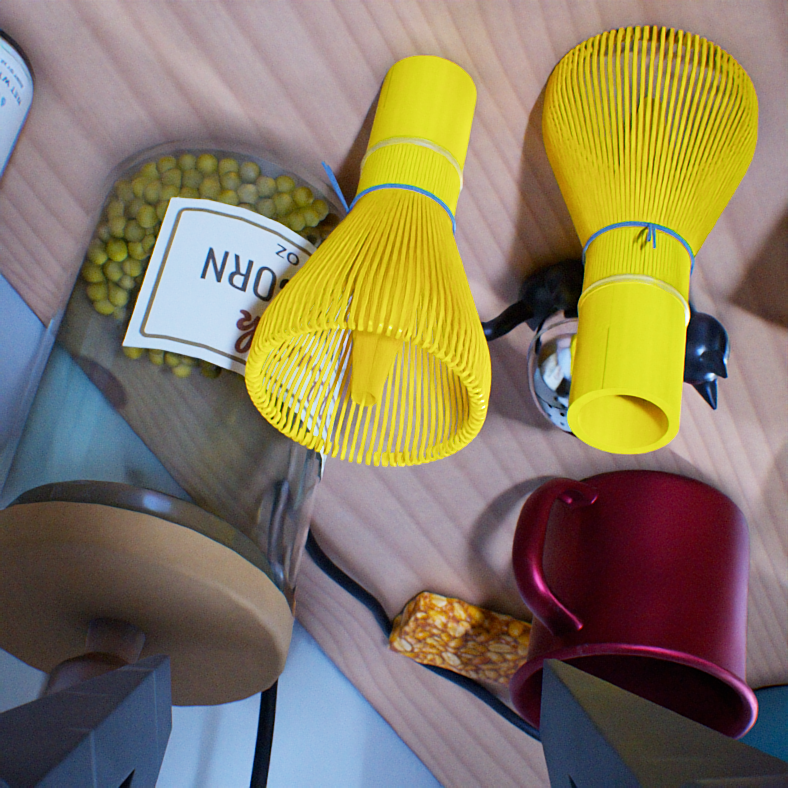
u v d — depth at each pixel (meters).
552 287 0.506
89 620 0.437
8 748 0.158
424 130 0.437
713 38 0.432
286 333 0.422
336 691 0.778
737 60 0.437
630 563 0.571
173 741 0.642
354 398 0.402
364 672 0.772
